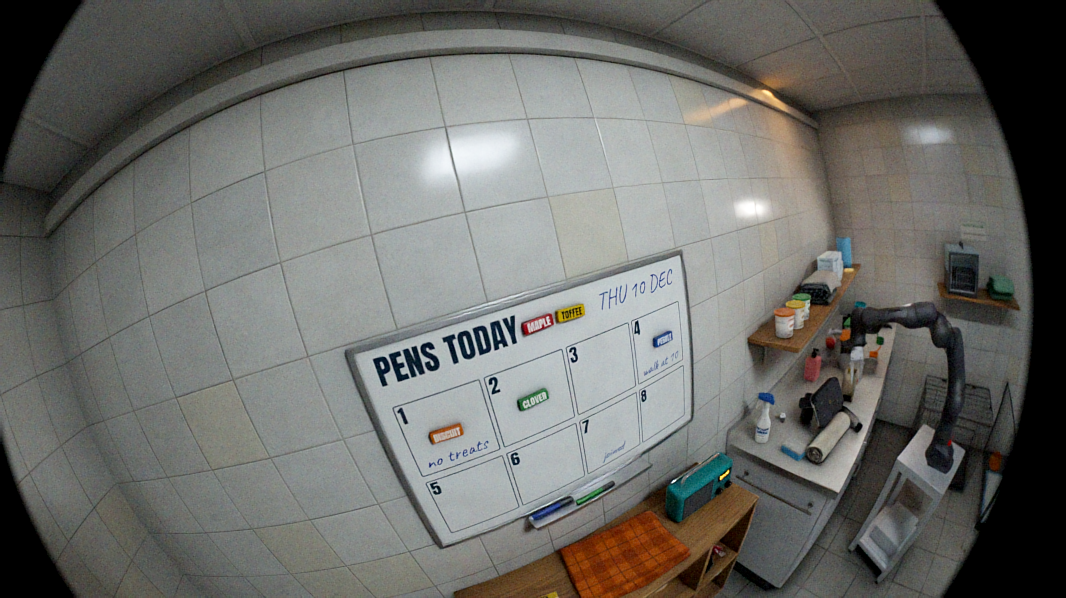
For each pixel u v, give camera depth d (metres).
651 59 0.770
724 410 1.089
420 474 0.670
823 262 1.250
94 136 0.223
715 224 0.953
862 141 1.115
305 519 0.586
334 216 0.572
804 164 1.305
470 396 0.694
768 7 0.470
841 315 1.674
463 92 0.630
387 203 0.607
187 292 0.461
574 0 0.595
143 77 0.240
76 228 0.262
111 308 0.359
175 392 0.455
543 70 0.688
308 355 0.578
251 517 0.530
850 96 0.949
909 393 1.035
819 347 1.461
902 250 1.047
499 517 0.756
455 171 0.647
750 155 1.034
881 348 1.075
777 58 0.794
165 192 0.408
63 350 0.248
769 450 0.966
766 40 0.676
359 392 0.622
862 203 1.306
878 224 1.215
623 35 0.764
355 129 0.562
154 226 0.406
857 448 0.677
